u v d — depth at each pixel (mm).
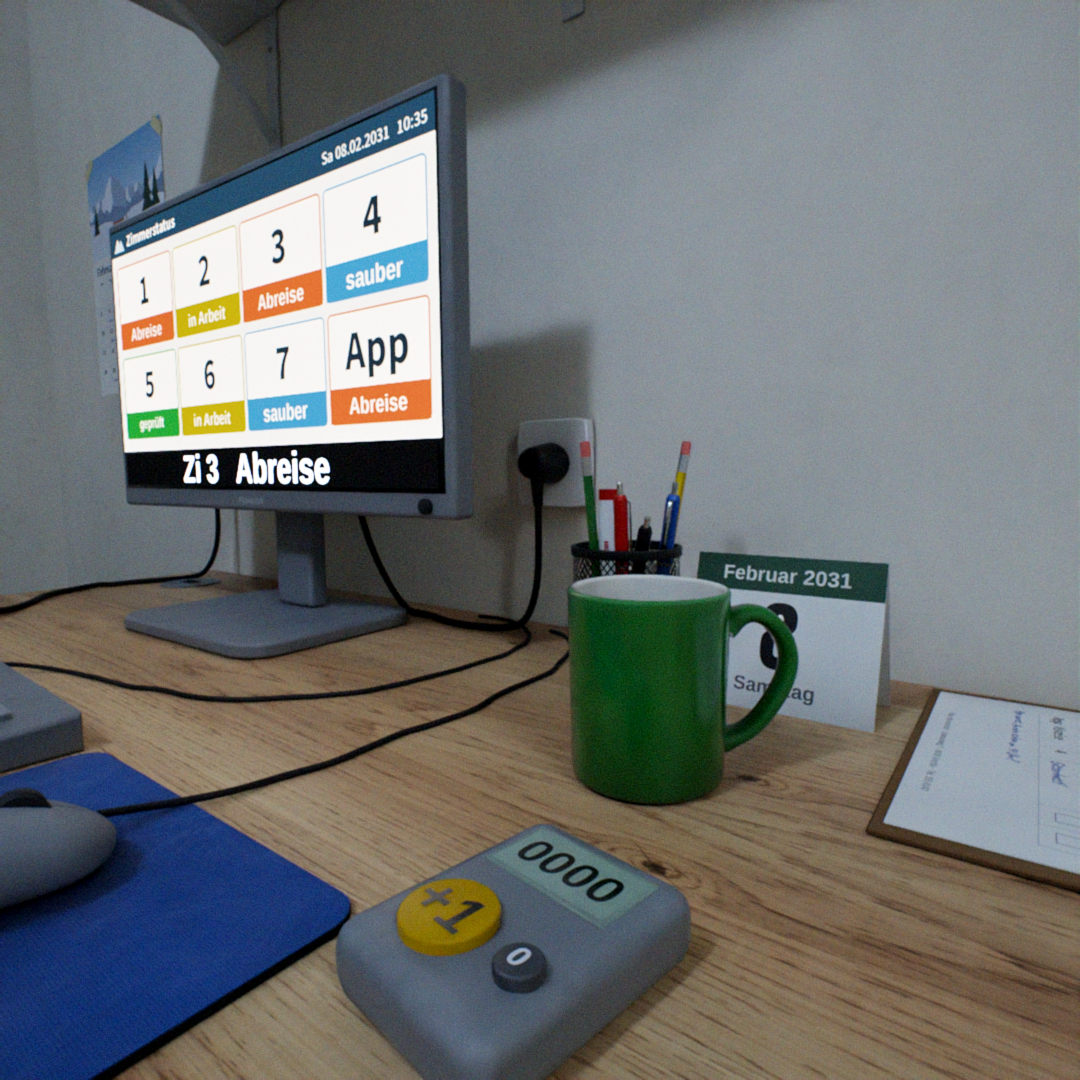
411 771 356
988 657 471
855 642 417
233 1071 179
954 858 273
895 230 484
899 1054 182
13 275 1404
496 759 370
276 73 898
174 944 221
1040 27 427
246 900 244
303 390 617
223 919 233
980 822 293
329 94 844
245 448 678
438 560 793
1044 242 435
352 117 553
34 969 210
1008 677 465
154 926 230
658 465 612
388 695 477
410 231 525
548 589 699
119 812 291
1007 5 436
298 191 598
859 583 423
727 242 558
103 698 475
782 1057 182
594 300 638
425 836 293
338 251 574
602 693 317
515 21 667
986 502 465
